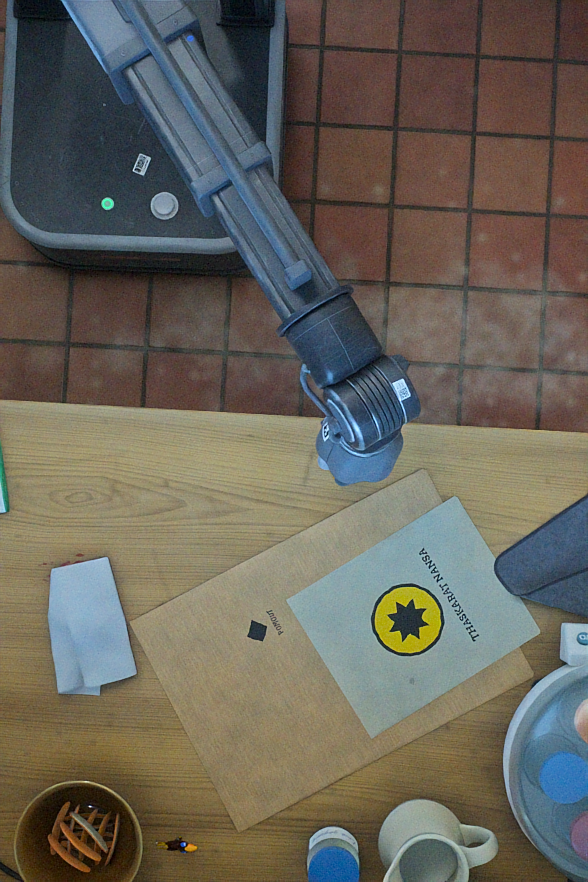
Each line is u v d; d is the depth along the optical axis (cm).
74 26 206.9
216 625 138.5
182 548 138.9
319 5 232.7
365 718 138.0
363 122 231.8
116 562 138.9
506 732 138.2
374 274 230.7
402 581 138.6
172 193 205.9
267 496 139.2
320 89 232.1
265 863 137.6
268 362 230.1
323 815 137.8
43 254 221.9
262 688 138.2
